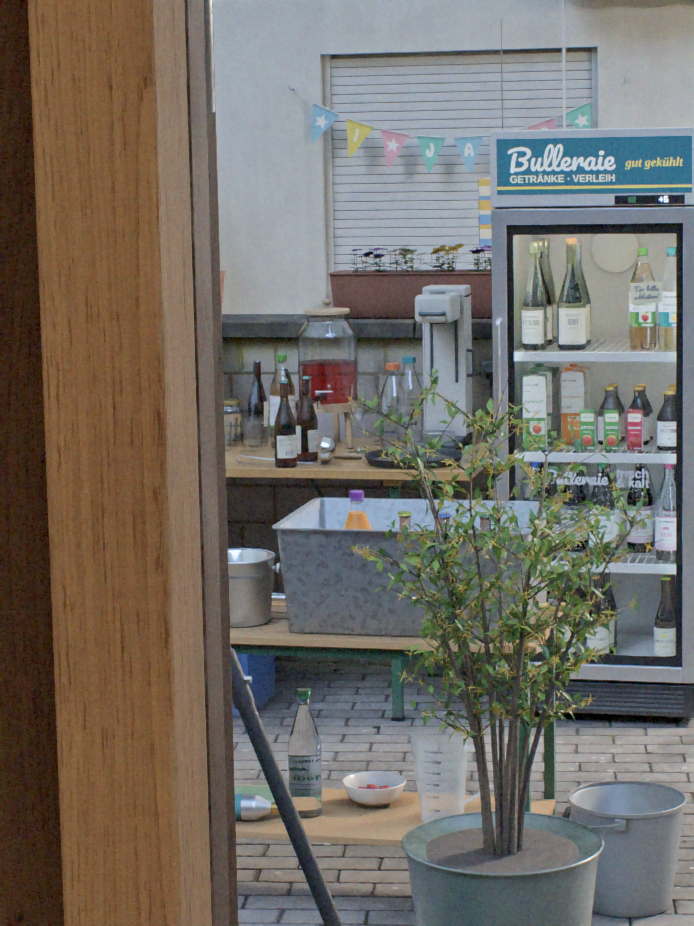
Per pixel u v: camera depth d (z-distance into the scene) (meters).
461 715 4.210
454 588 4.374
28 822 1.137
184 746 1.070
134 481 1.041
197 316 1.081
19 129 1.085
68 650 1.061
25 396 1.104
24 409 1.105
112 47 1.013
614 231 6.437
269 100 11.368
